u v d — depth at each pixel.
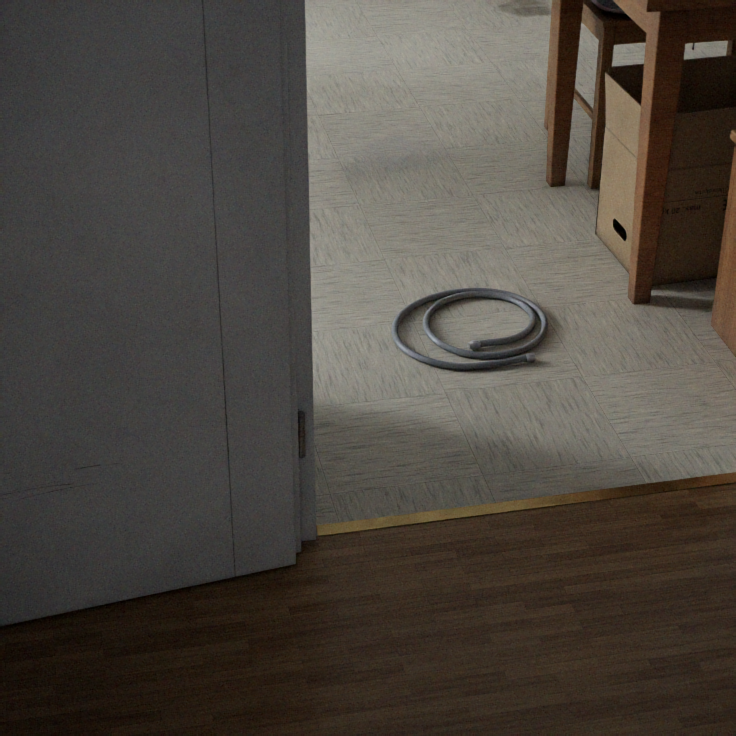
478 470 3.048
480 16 5.235
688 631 2.654
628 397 3.268
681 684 2.546
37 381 2.431
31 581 2.622
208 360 2.514
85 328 2.412
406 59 4.899
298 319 2.611
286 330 2.533
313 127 4.450
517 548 2.844
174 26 2.212
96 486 2.567
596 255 3.799
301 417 2.683
